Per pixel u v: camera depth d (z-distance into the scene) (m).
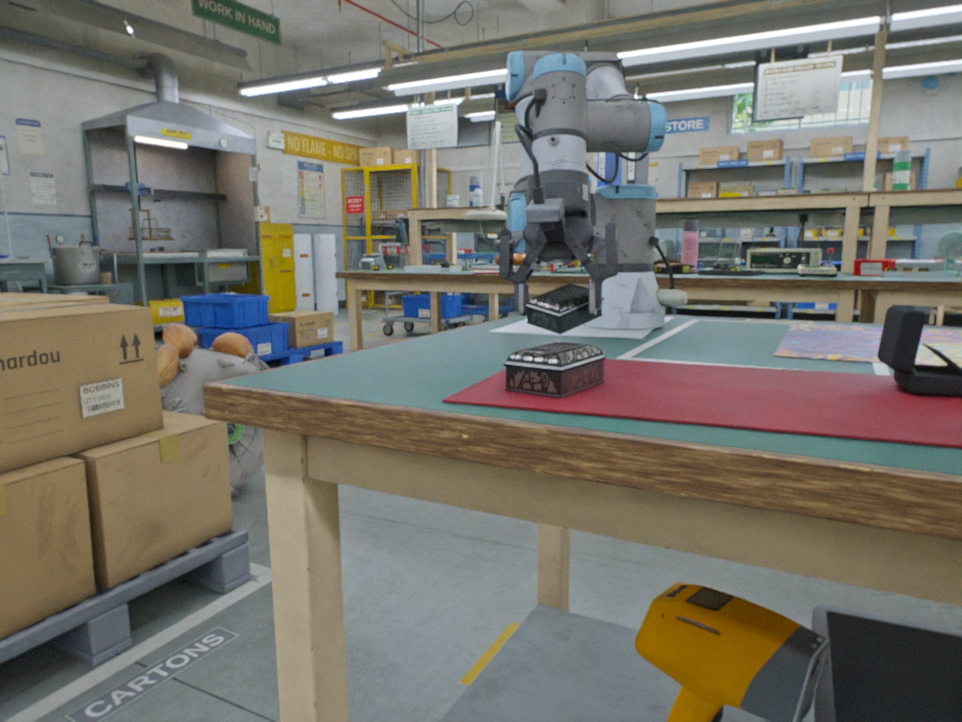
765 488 0.400
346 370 0.680
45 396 1.386
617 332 0.958
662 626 0.806
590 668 1.108
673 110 8.339
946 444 0.409
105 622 1.441
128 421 1.559
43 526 1.336
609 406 0.511
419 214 3.971
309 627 0.651
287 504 0.640
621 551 1.953
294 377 0.645
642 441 0.431
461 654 1.464
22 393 1.344
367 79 7.886
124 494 1.491
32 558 1.322
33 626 1.329
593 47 3.098
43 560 1.342
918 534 0.402
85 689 1.352
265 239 7.791
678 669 0.799
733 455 0.406
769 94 2.967
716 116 8.121
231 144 7.057
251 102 8.143
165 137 6.369
